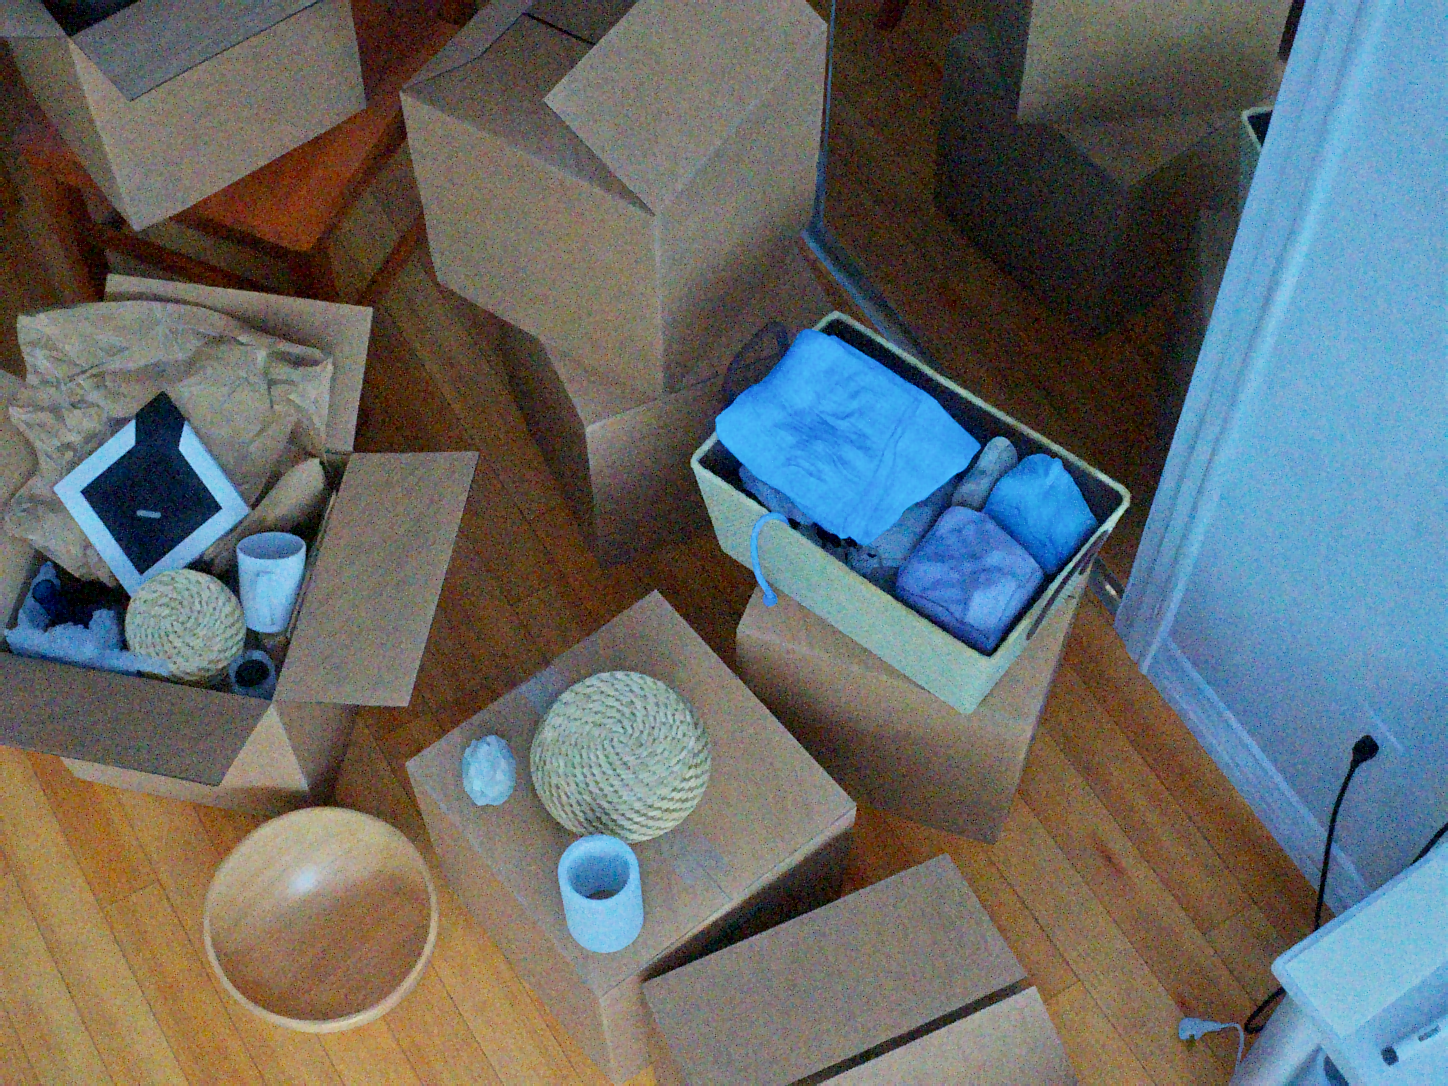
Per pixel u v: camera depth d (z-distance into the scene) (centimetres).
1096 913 253.1
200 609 234.2
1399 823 230.7
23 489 241.4
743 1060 205.1
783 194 249.6
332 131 261.3
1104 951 250.5
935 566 218.7
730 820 222.0
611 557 276.9
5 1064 243.7
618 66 220.2
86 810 261.6
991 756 236.7
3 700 224.6
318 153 259.4
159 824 260.5
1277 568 229.8
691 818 222.1
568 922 212.6
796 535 218.7
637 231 223.9
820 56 237.5
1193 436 231.2
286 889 252.0
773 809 222.6
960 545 219.2
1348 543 214.0
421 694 270.0
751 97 227.9
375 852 251.0
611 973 213.2
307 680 230.5
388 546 237.9
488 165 231.0
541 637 274.2
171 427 241.3
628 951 214.4
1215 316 215.3
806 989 210.0
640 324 238.7
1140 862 256.5
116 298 250.2
